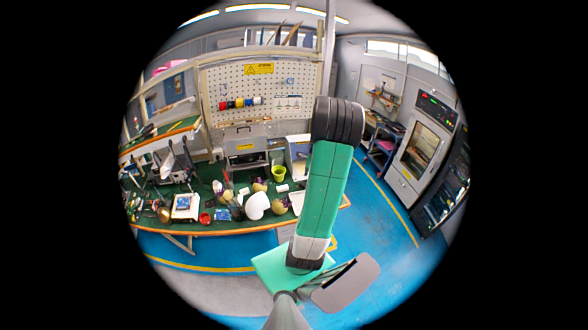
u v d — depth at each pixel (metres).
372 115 2.301
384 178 2.014
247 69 0.720
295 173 1.025
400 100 1.907
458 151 0.606
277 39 0.753
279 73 0.809
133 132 1.920
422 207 1.200
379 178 2.183
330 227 0.282
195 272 0.788
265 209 0.715
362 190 1.956
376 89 2.494
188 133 0.642
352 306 0.654
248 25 2.147
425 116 1.063
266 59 3.098
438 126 0.888
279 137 1.202
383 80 2.192
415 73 1.329
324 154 0.244
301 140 0.976
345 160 0.242
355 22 1.503
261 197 0.689
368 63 2.391
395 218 1.517
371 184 2.062
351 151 0.238
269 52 0.690
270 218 0.734
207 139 0.928
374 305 0.582
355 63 2.804
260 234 1.362
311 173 0.260
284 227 0.823
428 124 1.046
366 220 1.541
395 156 1.733
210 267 0.912
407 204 1.514
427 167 1.159
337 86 3.898
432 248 0.903
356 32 2.125
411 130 1.358
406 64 1.410
